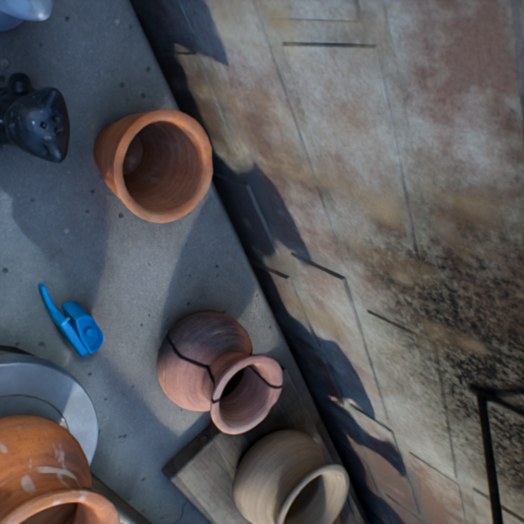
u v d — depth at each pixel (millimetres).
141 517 542
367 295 455
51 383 379
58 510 375
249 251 595
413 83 271
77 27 365
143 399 512
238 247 525
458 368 412
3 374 354
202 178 383
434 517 707
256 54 355
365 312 482
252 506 560
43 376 374
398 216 349
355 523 834
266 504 557
